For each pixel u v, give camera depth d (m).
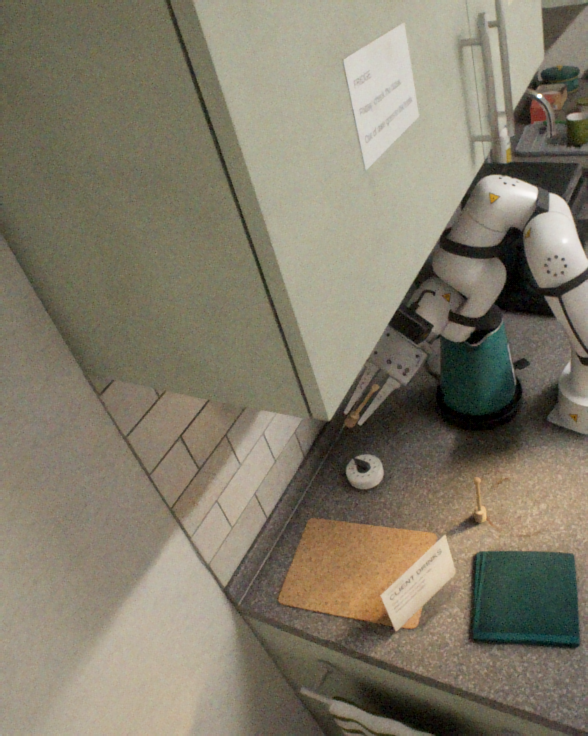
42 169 0.491
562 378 1.134
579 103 2.219
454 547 1.006
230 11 0.356
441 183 0.720
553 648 0.829
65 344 0.681
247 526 1.039
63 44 0.390
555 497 1.025
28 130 0.466
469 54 0.768
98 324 0.614
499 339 1.099
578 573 0.907
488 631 0.866
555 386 1.225
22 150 0.486
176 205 0.445
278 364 0.515
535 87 2.653
